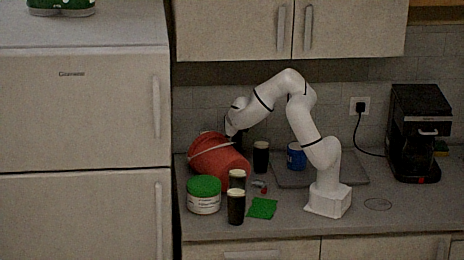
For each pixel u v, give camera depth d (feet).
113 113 8.960
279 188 10.810
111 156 9.177
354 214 10.288
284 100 11.440
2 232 9.445
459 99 11.710
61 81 8.743
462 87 11.634
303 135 9.631
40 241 9.547
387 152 11.478
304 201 10.536
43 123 8.926
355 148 11.830
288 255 10.263
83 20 9.453
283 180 10.974
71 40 8.888
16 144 8.999
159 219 9.352
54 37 8.957
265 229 9.959
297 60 11.205
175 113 11.355
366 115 11.668
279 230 9.975
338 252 10.319
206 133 10.884
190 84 11.195
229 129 10.408
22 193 9.260
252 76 11.238
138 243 9.694
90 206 9.419
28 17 9.505
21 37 8.938
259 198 10.554
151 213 9.540
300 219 10.165
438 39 11.286
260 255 10.104
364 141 11.843
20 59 8.596
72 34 9.049
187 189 10.227
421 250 10.432
